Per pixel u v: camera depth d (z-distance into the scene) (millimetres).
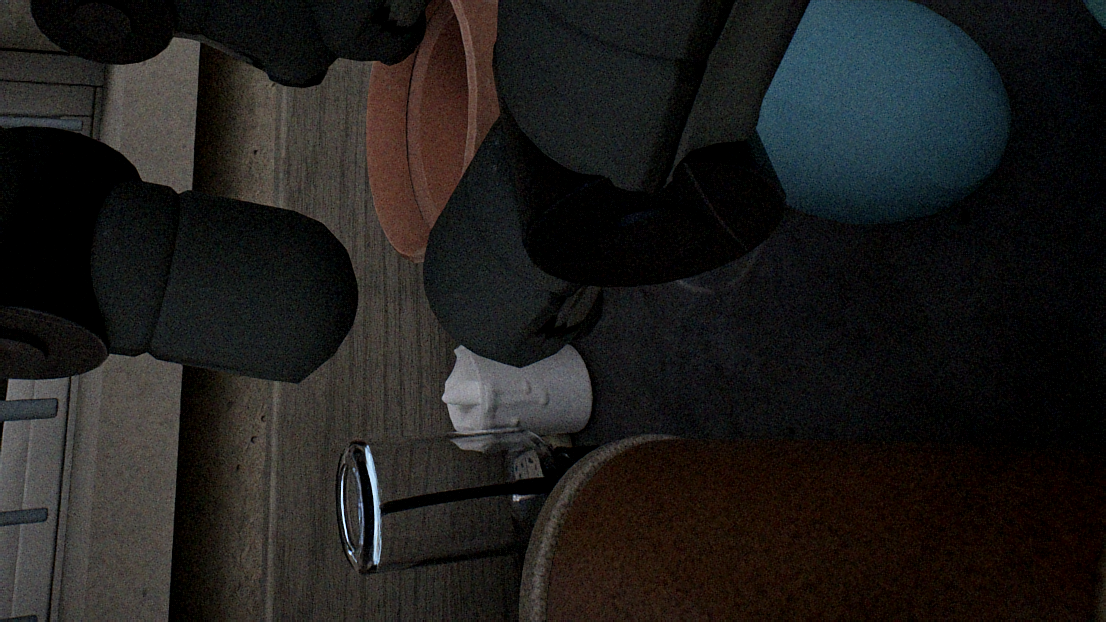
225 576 409
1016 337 179
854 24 172
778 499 152
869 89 163
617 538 179
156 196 66
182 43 423
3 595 554
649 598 161
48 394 574
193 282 62
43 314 55
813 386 229
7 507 566
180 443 418
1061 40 175
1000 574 113
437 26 332
